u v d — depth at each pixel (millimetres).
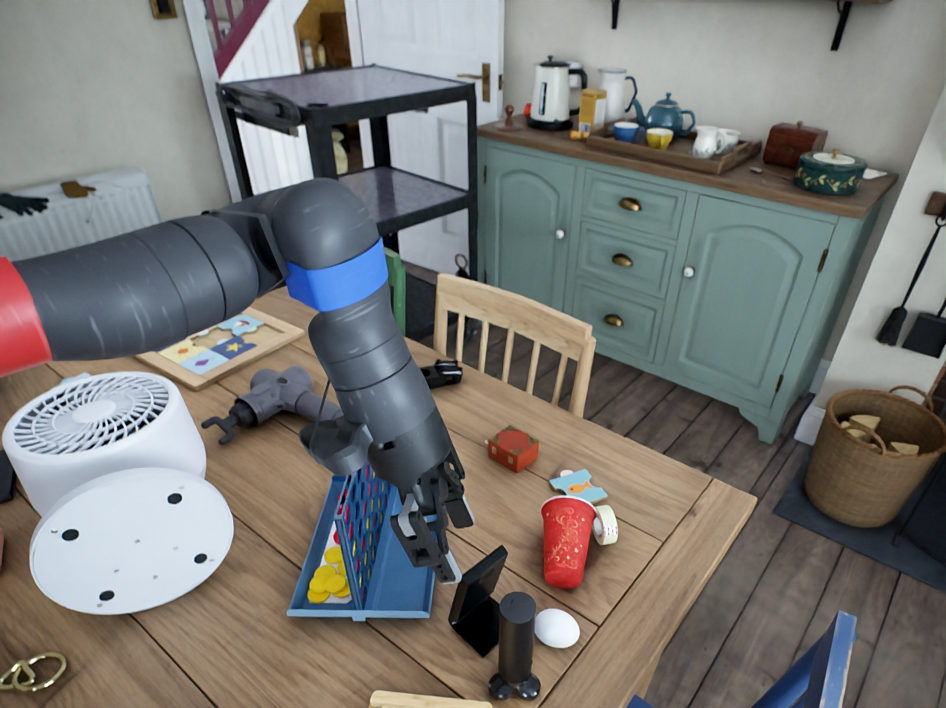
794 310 1968
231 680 718
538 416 1136
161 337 368
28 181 2117
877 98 1952
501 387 1208
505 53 2669
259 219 413
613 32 2350
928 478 2118
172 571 781
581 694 714
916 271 1764
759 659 1568
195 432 862
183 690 708
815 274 1877
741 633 1627
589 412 2388
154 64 2278
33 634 760
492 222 2565
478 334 2849
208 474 994
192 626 774
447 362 1206
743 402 2241
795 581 1765
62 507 663
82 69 2114
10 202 1886
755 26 2060
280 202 421
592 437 1091
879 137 1996
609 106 2326
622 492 982
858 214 1718
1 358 322
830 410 1875
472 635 766
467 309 1321
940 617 1679
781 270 1937
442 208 2283
